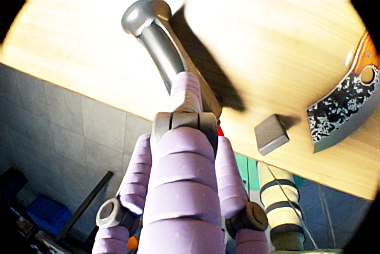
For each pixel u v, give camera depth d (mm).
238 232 73
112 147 1465
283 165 275
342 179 261
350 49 178
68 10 235
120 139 1397
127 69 260
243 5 188
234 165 94
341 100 199
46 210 2226
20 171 2260
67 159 1731
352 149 233
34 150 1843
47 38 265
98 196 1921
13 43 287
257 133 235
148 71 254
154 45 163
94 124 1390
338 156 244
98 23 236
